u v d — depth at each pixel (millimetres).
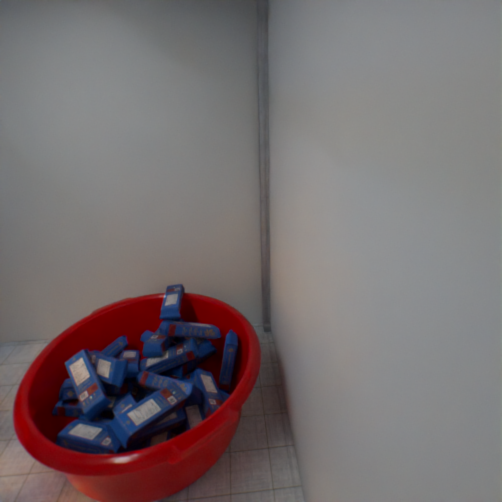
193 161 730
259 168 744
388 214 188
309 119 356
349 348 265
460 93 125
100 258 782
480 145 116
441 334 145
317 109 323
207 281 831
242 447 572
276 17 535
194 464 483
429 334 154
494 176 111
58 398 588
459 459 136
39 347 813
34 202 724
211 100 692
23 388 506
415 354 167
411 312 169
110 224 758
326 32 282
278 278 668
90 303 819
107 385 567
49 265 775
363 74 212
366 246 222
